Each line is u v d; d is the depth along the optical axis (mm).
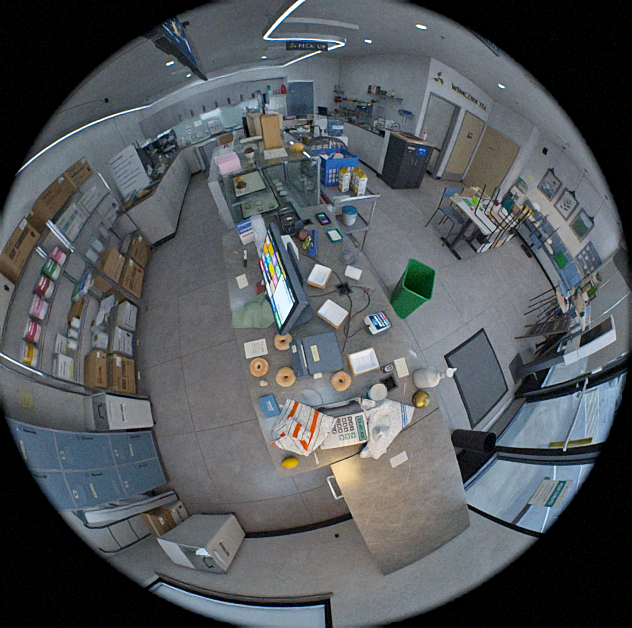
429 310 1888
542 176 1304
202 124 2974
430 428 650
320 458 630
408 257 2215
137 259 1932
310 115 4911
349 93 2857
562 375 1207
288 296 573
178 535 484
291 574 375
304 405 700
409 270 1700
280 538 829
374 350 825
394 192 2929
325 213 1216
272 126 935
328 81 2755
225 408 1510
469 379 1516
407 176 2734
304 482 1217
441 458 575
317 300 940
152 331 1843
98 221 1379
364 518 479
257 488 1178
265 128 935
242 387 1600
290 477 1239
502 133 1468
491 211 1711
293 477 1240
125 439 901
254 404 733
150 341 1788
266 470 1266
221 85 2141
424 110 1743
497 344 1654
